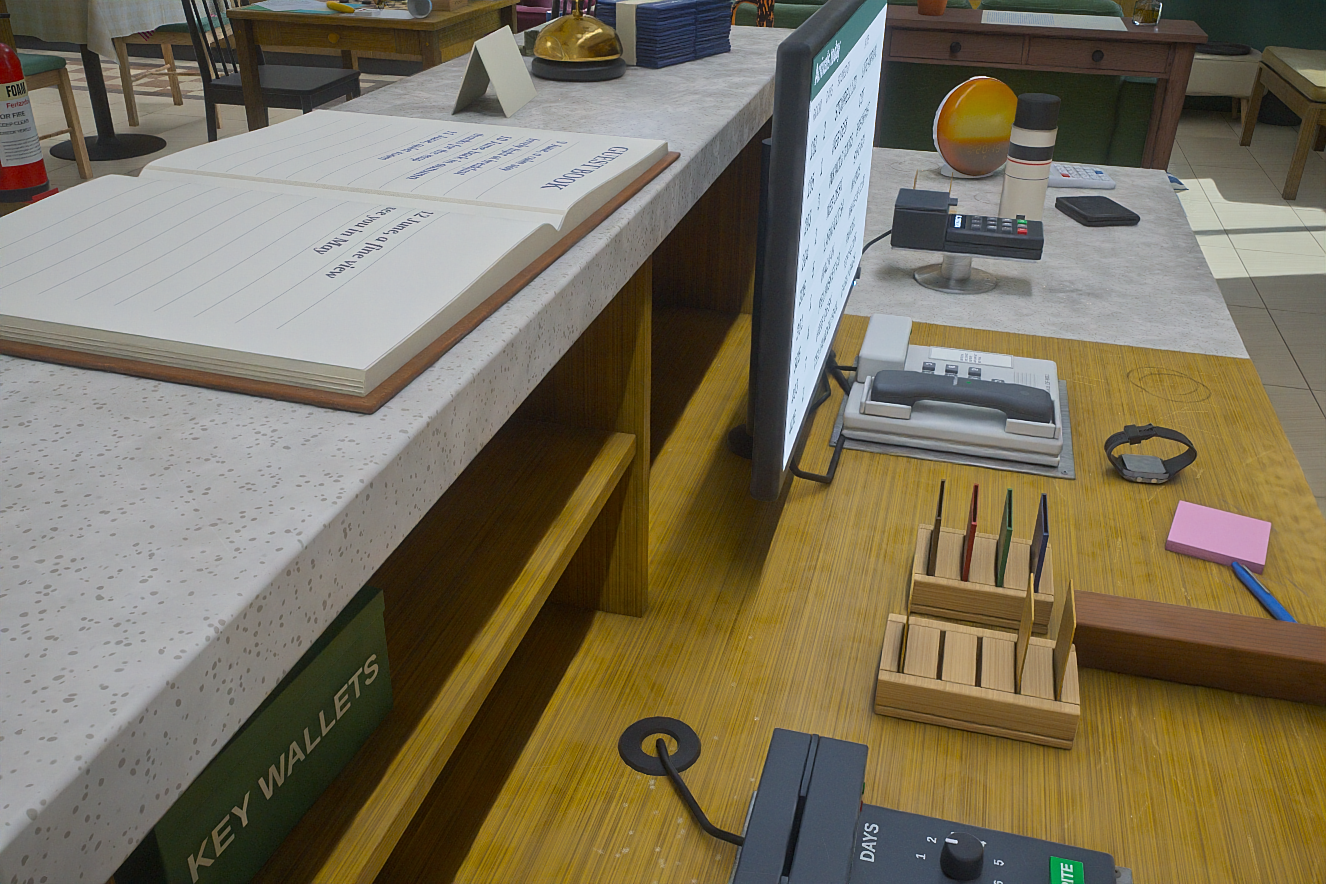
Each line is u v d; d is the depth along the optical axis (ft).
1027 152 5.615
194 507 1.244
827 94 2.654
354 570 1.308
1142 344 4.570
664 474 3.583
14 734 0.931
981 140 6.543
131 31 15.173
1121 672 2.760
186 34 17.490
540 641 2.837
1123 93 12.467
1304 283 12.610
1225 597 3.052
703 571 3.118
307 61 22.521
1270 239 13.983
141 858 1.362
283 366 1.487
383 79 21.834
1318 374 10.458
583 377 2.654
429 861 2.229
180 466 1.323
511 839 2.281
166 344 1.531
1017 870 2.118
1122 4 19.085
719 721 2.593
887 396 3.719
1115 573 3.143
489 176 2.227
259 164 2.270
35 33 14.856
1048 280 5.212
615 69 3.390
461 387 1.535
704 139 2.769
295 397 1.466
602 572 2.892
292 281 1.720
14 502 1.247
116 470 1.312
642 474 2.732
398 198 2.119
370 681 1.748
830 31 2.589
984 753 2.517
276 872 1.547
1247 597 3.054
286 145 2.432
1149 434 3.537
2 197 9.680
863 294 5.013
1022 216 5.756
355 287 1.701
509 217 2.053
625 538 2.827
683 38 3.636
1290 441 9.281
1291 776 2.471
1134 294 5.071
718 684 2.706
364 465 1.332
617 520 2.809
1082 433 3.878
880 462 3.675
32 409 1.444
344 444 1.376
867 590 3.052
